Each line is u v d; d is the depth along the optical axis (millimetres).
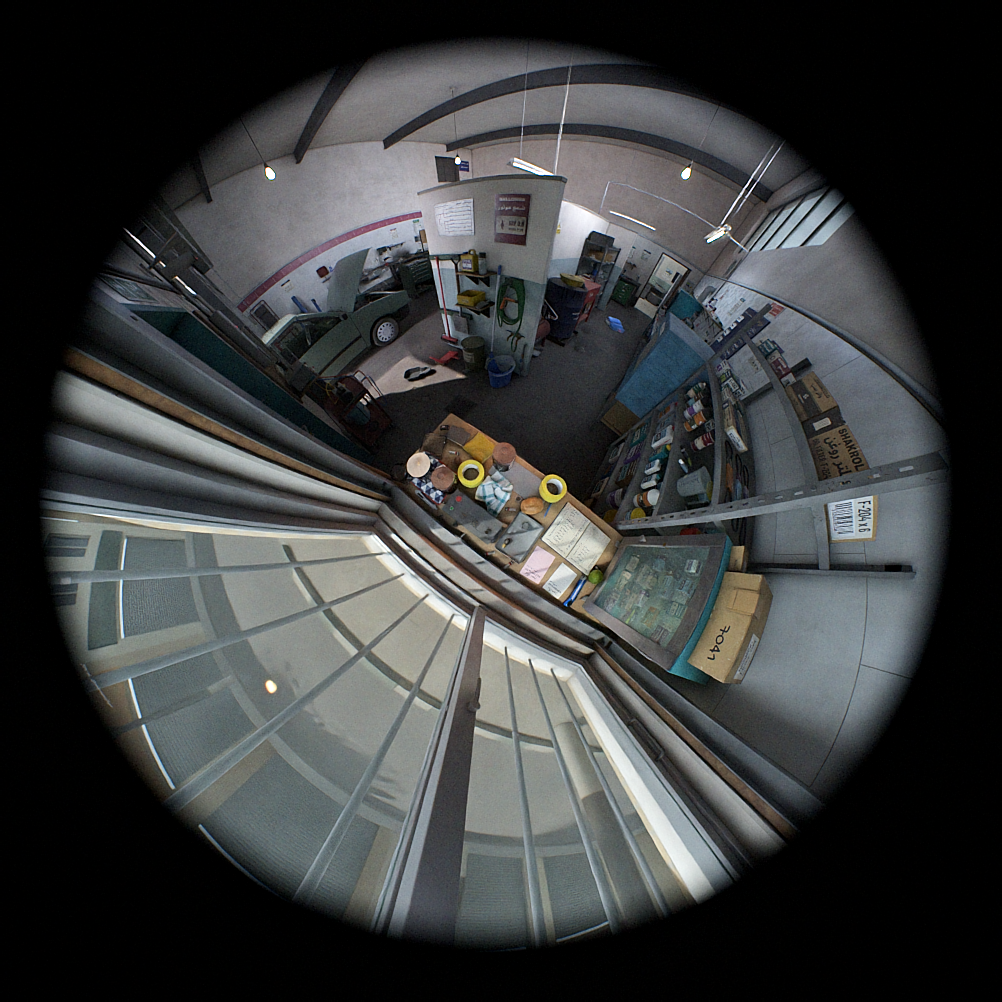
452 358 2206
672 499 626
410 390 2099
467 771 64
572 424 2019
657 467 866
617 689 358
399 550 689
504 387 2108
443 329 2398
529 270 840
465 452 914
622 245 1092
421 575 649
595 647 641
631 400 1296
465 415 2016
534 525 847
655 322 1545
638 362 1093
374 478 673
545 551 824
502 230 543
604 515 1188
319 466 381
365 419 1795
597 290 1756
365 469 563
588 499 1723
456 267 982
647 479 915
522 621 654
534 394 2094
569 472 1899
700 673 182
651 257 1384
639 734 149
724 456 353
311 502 363
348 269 958
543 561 814
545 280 898
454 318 1652
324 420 1142
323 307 2047
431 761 73
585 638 688
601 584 732
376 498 698
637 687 309
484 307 1268
